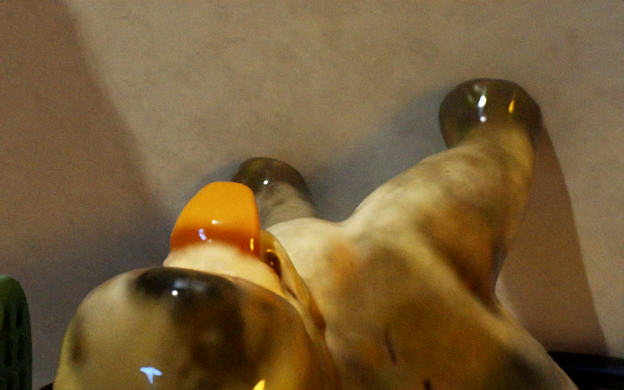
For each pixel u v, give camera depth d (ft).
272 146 0.476
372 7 0.414
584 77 0.397
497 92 0.399
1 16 0.491
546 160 0.426
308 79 0.446
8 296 0.311
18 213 0.573
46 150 0.534
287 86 0.452
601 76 0.394
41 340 0.637
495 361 0.314
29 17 0.484
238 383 0.232
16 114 0.526
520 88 0.401
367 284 0.315
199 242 0.280
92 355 0.247
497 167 0.368
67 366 0.253
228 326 0.237
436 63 0.418
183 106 0.482
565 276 0.457
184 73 0.470
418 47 0.417
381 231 0.329
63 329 0.622
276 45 0.442
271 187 0.462
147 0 0.453
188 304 0.241
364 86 0.437
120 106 0.496
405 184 0.348
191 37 0.456
